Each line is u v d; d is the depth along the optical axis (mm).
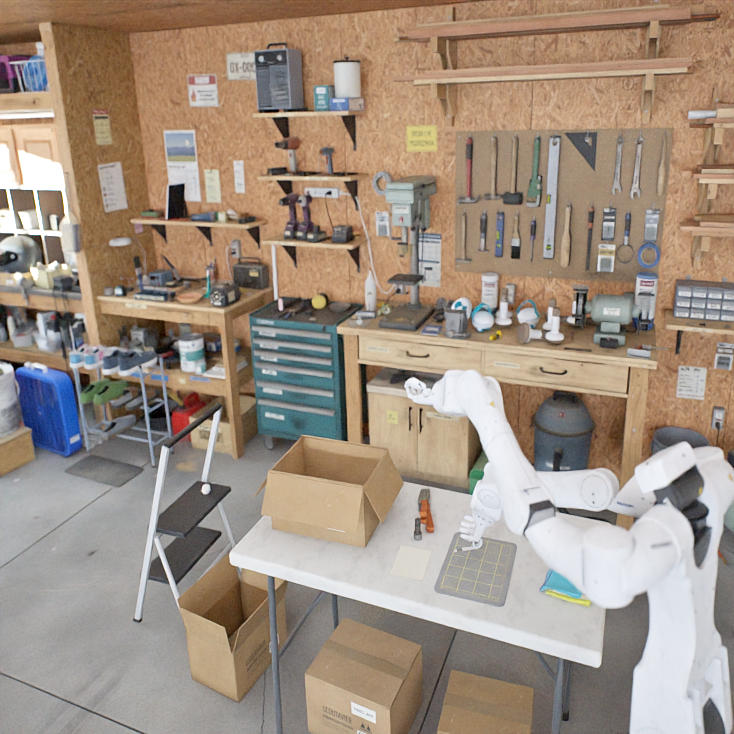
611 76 3184
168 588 3159
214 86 4317
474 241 3892
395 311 3857
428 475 4010
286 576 2029
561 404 3686
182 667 2701
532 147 3618
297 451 2362
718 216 3251
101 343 4465
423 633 2844
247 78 4207
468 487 3923
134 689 2603
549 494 1417
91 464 4297
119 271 4566
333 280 4369
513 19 3250
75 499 3924
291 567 2026
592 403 3907
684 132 3333
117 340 4603
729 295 3320
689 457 1314
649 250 3527
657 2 3171
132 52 4495
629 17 2993
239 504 3829
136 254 4708
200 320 4122
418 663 2416
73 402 4345
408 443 3911
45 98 4088
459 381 1603
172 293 4283
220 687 2556
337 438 4134
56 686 2627
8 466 4234
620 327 3417
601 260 3616
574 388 3322
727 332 3236
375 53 3841
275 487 2135
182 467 4251
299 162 4228
